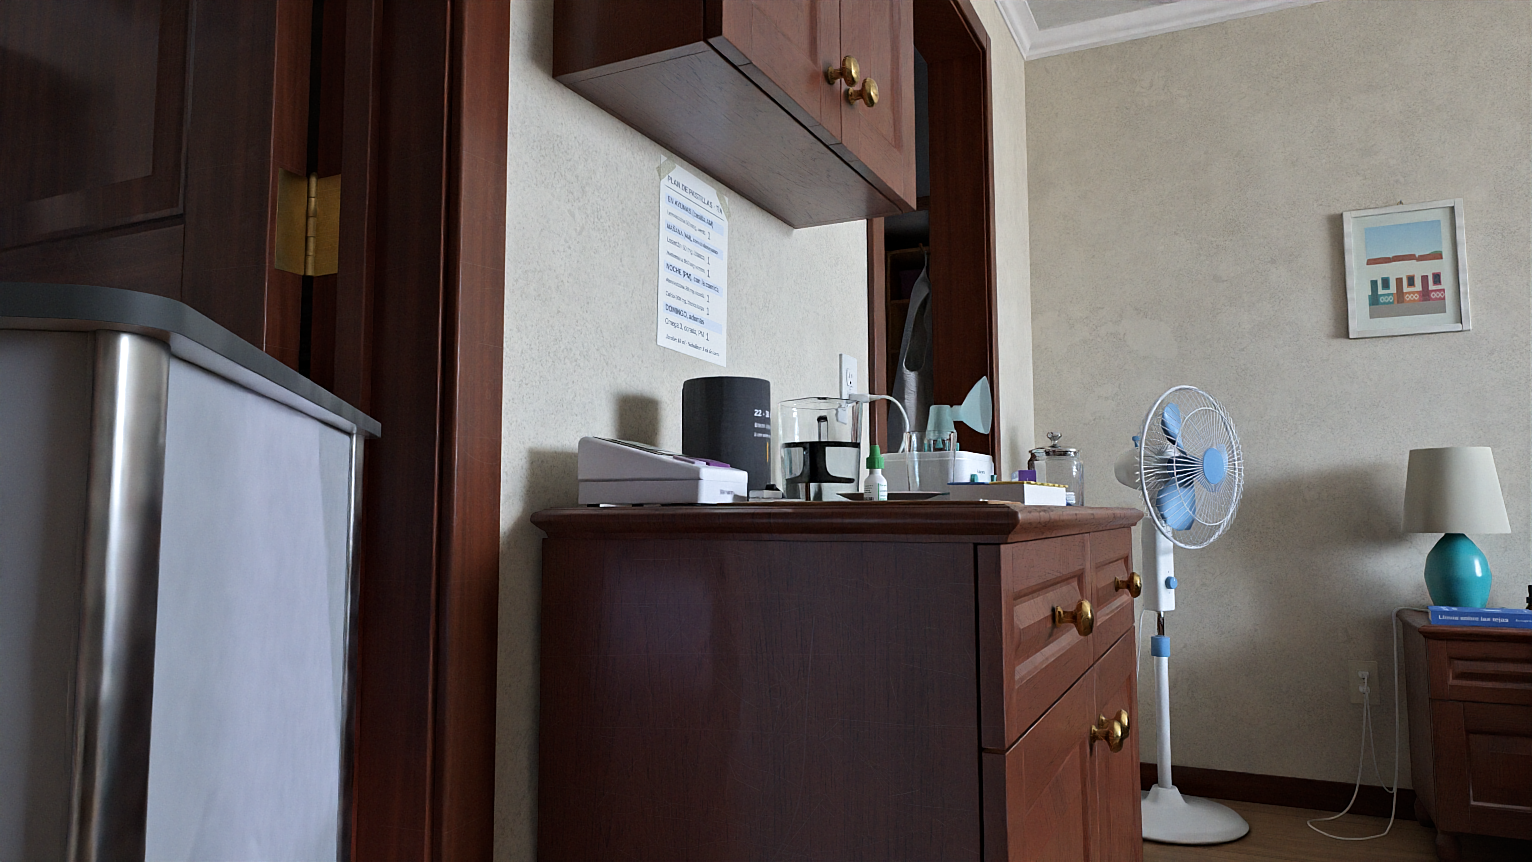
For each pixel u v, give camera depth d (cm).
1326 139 281.0
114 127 95.7
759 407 102.7
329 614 58.3
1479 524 238.2
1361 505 270.4
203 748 35.9
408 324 83.2
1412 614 250.8
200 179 89.4
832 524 76.1
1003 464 269.5
